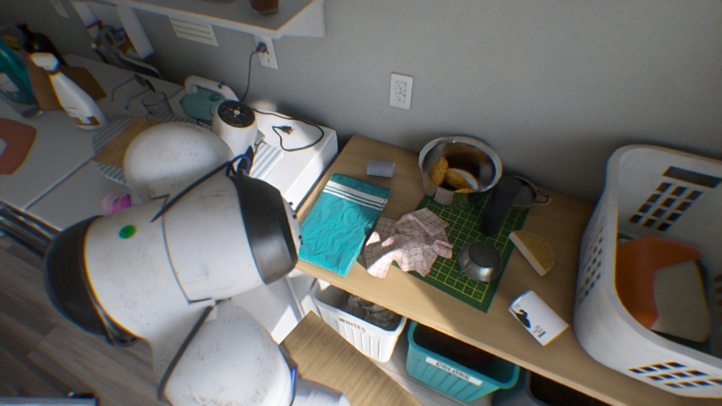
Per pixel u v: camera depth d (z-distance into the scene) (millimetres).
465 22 864
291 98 1325
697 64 730
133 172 338
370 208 1065
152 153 335
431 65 986
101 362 1710
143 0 884
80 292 275
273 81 1300
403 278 945
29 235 1257
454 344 1459
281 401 395
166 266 285
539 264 927
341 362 887
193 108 1233
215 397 294
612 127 897
